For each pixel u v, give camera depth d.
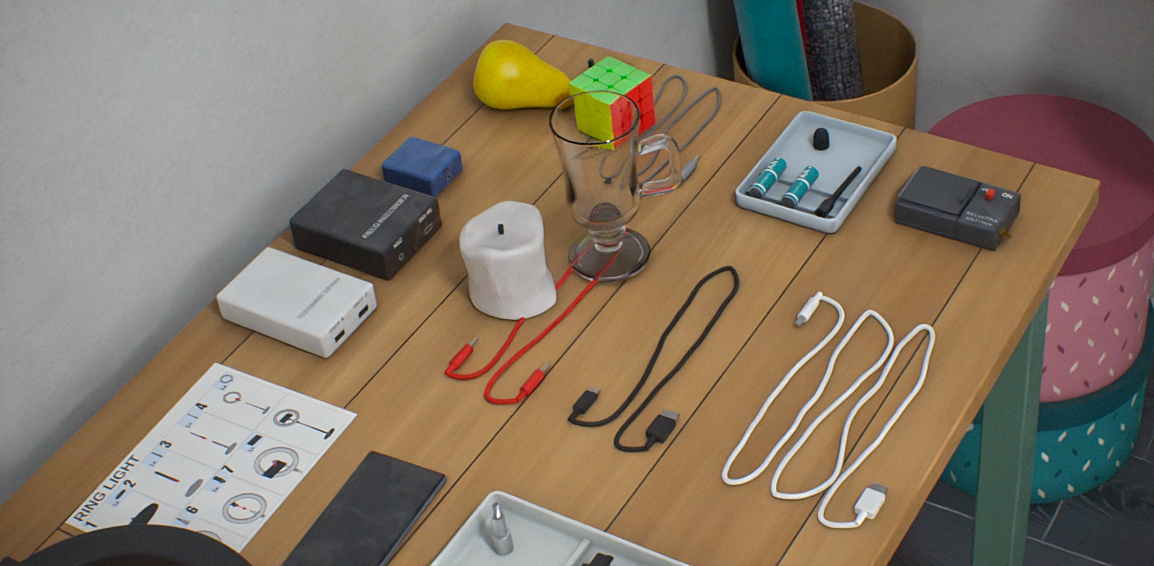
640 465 1.427
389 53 1.803
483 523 1.386
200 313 1.611
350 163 1.797
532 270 1.548
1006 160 1.676
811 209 1.634
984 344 1.495
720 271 1.589
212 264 1.651
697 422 1.457
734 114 1.766
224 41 1.581
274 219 1.714
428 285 1.613
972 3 2.391
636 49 2.254
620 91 1.709
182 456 1.476
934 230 1.603
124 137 1.503
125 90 1.489
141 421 1.512
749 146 1.725
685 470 1.419
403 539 1.390
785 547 1.351
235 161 1.640
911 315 1.530
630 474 1.421
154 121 1.531
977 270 1.565
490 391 1.505
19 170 1.407
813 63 2.429
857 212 1.638
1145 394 2.493
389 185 1.671
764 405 1.460
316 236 1.637
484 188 1.712
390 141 1.782
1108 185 2.181
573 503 1.403
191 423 1.505
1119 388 2.267
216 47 1.574
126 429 1.506
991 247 1.579
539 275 1.559
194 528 1.415
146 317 1.590
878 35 2.456
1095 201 1.647
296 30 1.665
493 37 1.905
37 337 1.475
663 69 1.834
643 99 1.730
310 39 1.687
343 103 1.760
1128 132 2.256
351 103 1.771
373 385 1.522
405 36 1.819
